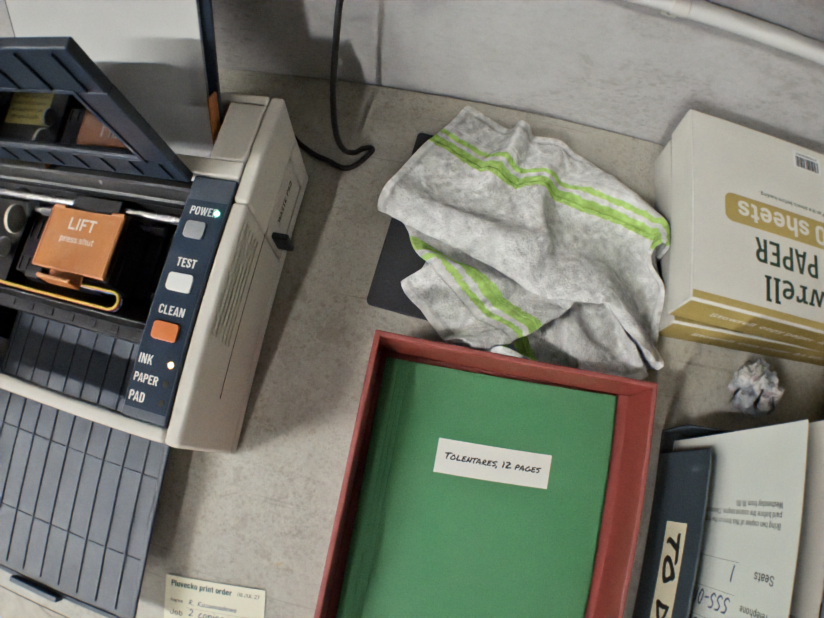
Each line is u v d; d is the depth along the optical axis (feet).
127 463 1.553
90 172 1.695
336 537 1.434
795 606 0.965
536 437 1.677
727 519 1.235
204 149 1.575
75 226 1.533
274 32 1.907
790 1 1.220
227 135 1.469
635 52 1.618
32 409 1.601
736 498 1.221
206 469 1.686
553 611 1.513
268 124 1.484
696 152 1.621
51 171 1.509
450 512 1.615
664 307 1.714
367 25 1.797
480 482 1.640
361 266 1.880
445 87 2.047
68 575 1.444
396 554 1.579
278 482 1.675
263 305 1.724
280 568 1.594
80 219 1.539
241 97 1.515
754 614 1.002
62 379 1.631
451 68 1.933
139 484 1.530
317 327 1.821
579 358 1.672
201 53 1.344
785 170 1.605
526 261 1.725
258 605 1.553
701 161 1.611
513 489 1.631
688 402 1.723
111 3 1.260
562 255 1.796
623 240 1.871
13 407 1.602
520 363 1.570
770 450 1.129
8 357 1.653
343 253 1.895
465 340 1.641
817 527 0.978
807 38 1.277
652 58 1.619
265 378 1.773
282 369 1.781
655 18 1.457
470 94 2.055
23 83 0.953
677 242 1.643
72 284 1.437
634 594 1.543
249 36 1.947
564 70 1.798
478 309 1.802
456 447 1.672
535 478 1.638
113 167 1.411
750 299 1.473
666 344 1.784
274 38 1.940
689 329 1.664
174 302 1.328
